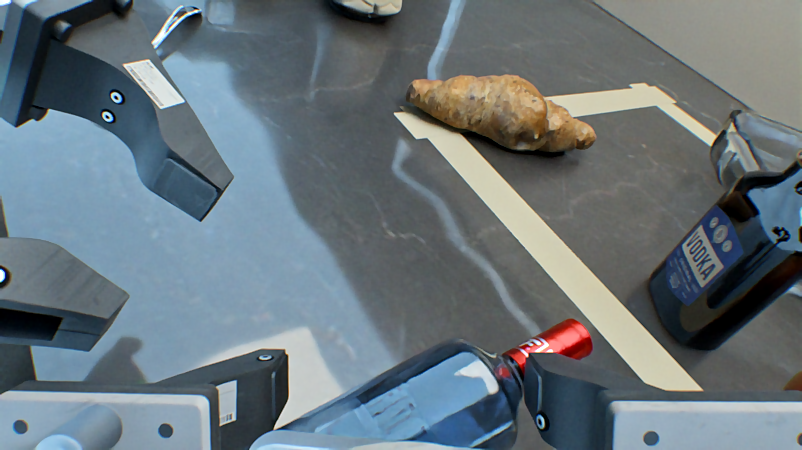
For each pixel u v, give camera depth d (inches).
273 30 18.87
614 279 14.24
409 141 16.22
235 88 15.66
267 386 6.20
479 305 12.20
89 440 3.68
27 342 4.99
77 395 4.17
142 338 9.38
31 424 4.09
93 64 6.49
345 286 11.50
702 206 18.47
